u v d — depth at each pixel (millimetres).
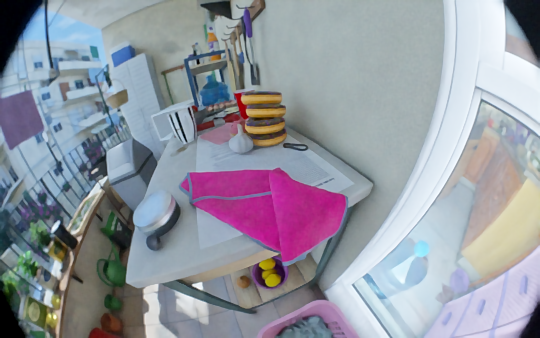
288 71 374
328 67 244
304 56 288
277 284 577
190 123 413
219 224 212
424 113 124
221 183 278
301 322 593
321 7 168
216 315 677
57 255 271
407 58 109
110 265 692
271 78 484
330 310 512
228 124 554
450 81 102
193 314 668
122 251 993
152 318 590
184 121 432
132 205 1014
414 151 158
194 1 1223
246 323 644
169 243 188
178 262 165
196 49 981
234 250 179
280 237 181
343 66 212
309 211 197
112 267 698
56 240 298
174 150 461
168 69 1786
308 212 195
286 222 185
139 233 202
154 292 748
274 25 318
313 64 277
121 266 806
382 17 100
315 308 549
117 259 827
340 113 274
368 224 295
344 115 266
